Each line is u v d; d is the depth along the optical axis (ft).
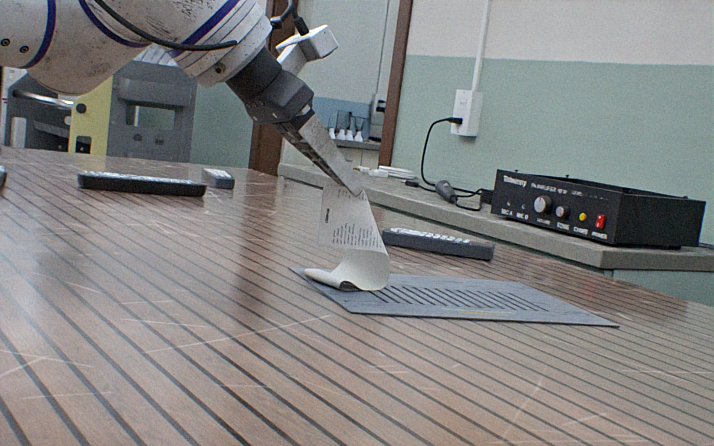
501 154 8.173
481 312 3.333
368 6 17.770
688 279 5.653
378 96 18.077
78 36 3.024
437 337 2.901
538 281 4.236
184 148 11.494
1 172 4.892
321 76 17.508
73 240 3.709
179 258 3.625
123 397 1.995
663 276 5.535
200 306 2.890
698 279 5.700
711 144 6.413
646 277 5.461
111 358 2.253
